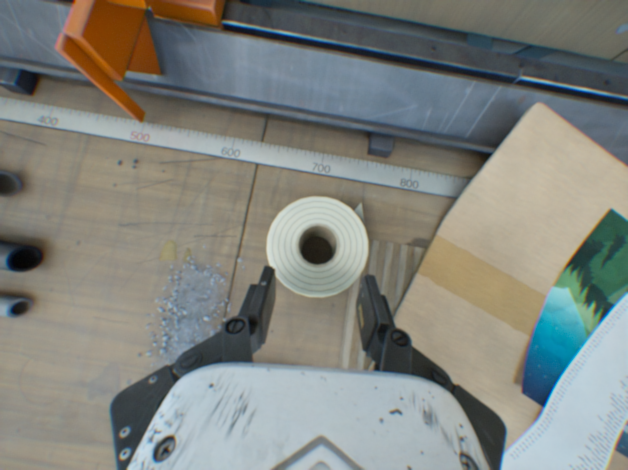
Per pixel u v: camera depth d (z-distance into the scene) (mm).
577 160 204
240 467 53
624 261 223
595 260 222
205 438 57
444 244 226
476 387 204
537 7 214
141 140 231
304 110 232
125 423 74
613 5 204
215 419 61
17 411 195
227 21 228
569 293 223
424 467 57
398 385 73
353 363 211
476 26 237
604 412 210
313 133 242
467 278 222
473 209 223
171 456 54
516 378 210
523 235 223
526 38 240
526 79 236
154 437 57
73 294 210
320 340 214
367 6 236
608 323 221
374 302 120
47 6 211
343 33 231
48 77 238
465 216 225
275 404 65
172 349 200
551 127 196
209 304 214
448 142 207
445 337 212
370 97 233
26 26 222
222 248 222
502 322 218
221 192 229
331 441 59
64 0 232
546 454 200
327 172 235
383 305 118
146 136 232
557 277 225
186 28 212
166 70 235
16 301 195
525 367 208
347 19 386
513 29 234
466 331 215
